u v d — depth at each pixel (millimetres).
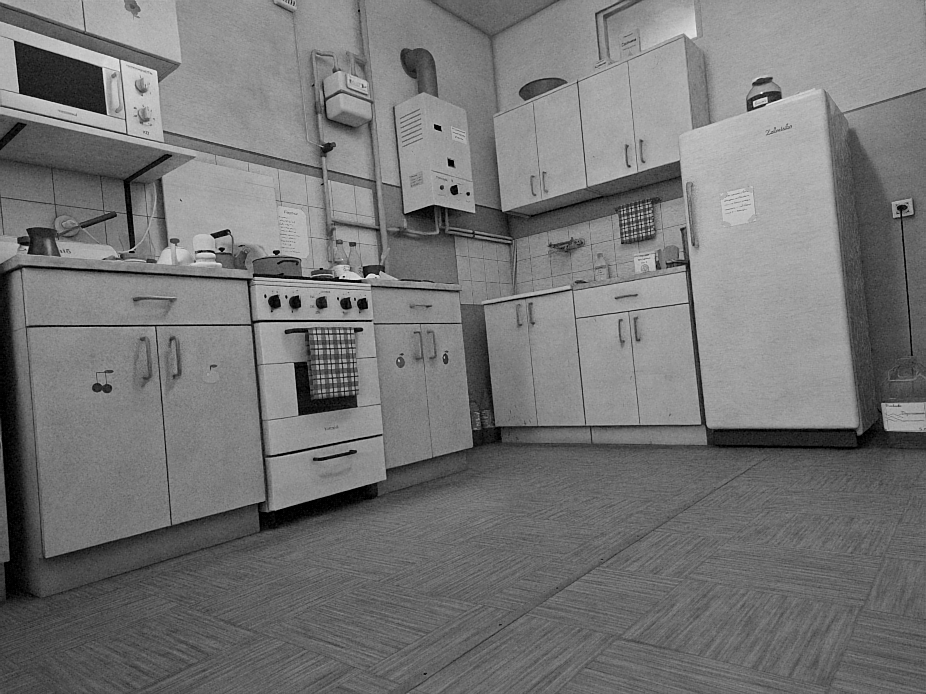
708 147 2762
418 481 2599
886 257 2890
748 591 1185
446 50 3865
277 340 2044
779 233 2595
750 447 2753
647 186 3592
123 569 1709
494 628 1114
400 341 2518
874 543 1395
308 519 2127
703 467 2398
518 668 966
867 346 2798
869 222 2925
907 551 1332
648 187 3588
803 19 3067
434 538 1738
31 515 1585
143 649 1182
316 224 2971
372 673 994
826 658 923
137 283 1750
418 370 2584
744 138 2667
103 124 1949
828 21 3003
